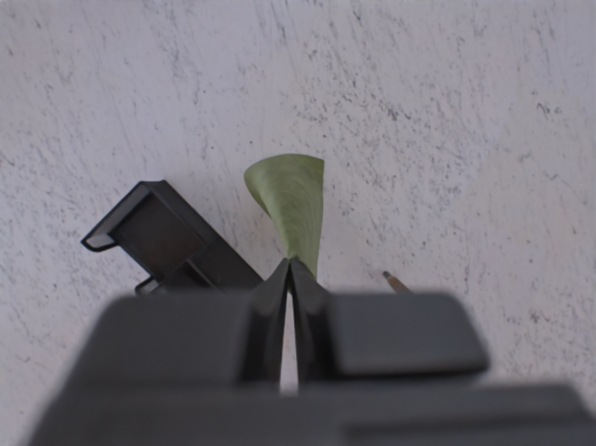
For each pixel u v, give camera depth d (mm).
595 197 334
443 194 329
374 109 312
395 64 304
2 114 303
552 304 356
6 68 296
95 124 308
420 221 334
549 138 321
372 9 295
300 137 315
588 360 371
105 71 299
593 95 314
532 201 333
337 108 311
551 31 302
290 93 307
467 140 320
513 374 371
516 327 360
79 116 306
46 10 288
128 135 310
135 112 306
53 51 294
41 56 295
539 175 328
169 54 298
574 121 319
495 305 354
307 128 313
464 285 349
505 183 329
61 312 343
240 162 318
